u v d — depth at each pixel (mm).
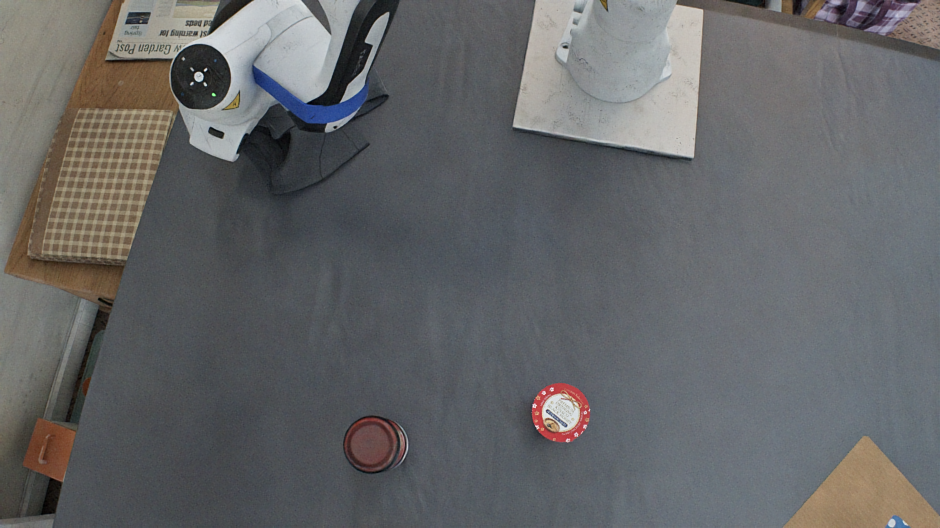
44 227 1320
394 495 866
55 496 1677
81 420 897
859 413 883
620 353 915
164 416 898
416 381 909
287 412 899
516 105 1013
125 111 1402
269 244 969
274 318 937
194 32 1503
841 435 875
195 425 895
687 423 886
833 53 1052
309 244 968
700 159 997
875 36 1065
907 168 990
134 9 1525
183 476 875
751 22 1070
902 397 887
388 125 1021
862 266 945
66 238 1311
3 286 1443
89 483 872
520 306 937
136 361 921
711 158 998
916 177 985
